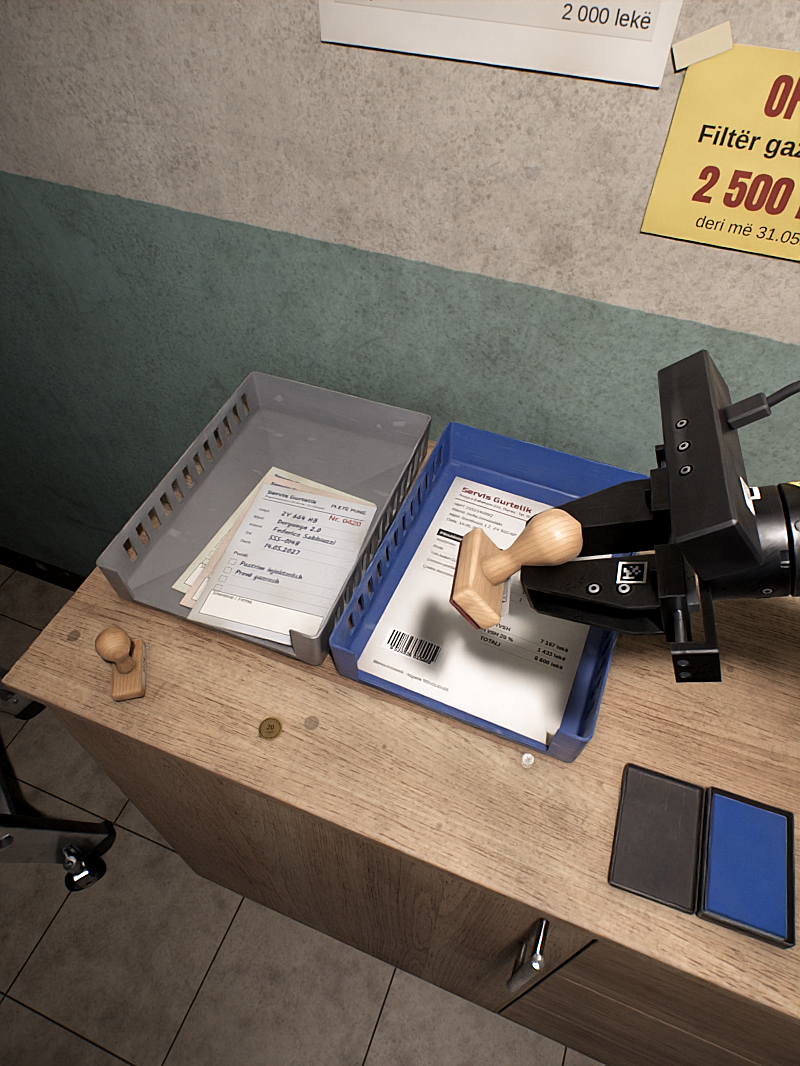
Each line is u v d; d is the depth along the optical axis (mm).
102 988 1284
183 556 792
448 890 687
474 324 772
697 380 334
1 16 713
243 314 890
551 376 784
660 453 409
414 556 793
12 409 1277
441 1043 1235
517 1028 1250
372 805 621
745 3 492
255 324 895
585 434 826
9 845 1200
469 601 378
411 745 656
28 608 1812
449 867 588
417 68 603
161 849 1438
